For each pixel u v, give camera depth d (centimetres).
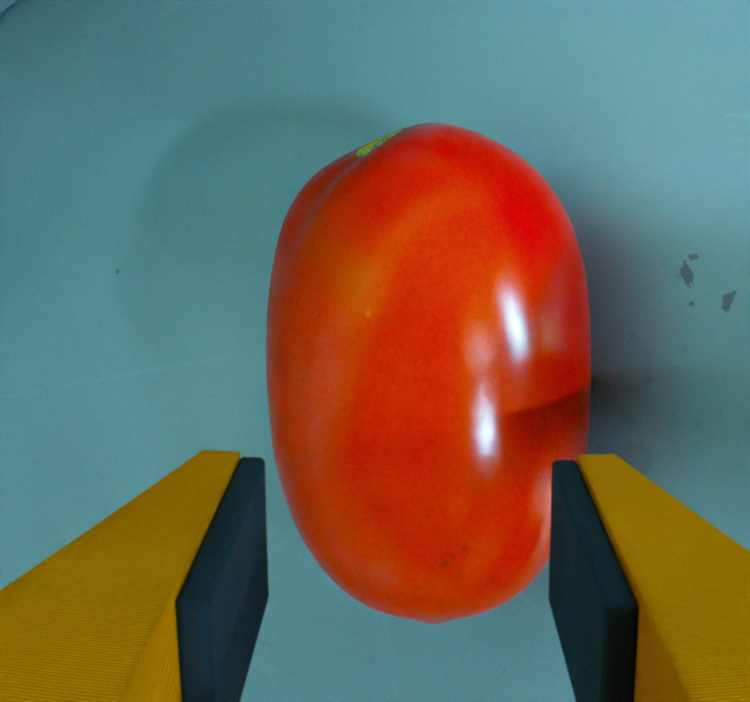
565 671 21.7
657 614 7.0
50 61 28.2
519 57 24.7
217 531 8.5
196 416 25.1
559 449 20.0
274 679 23.3
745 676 6.1
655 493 9.4
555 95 24.3
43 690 5.6
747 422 21.8
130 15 27.7
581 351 20.7
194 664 7.2
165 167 26.6
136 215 26.6
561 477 10.0
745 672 6.1
